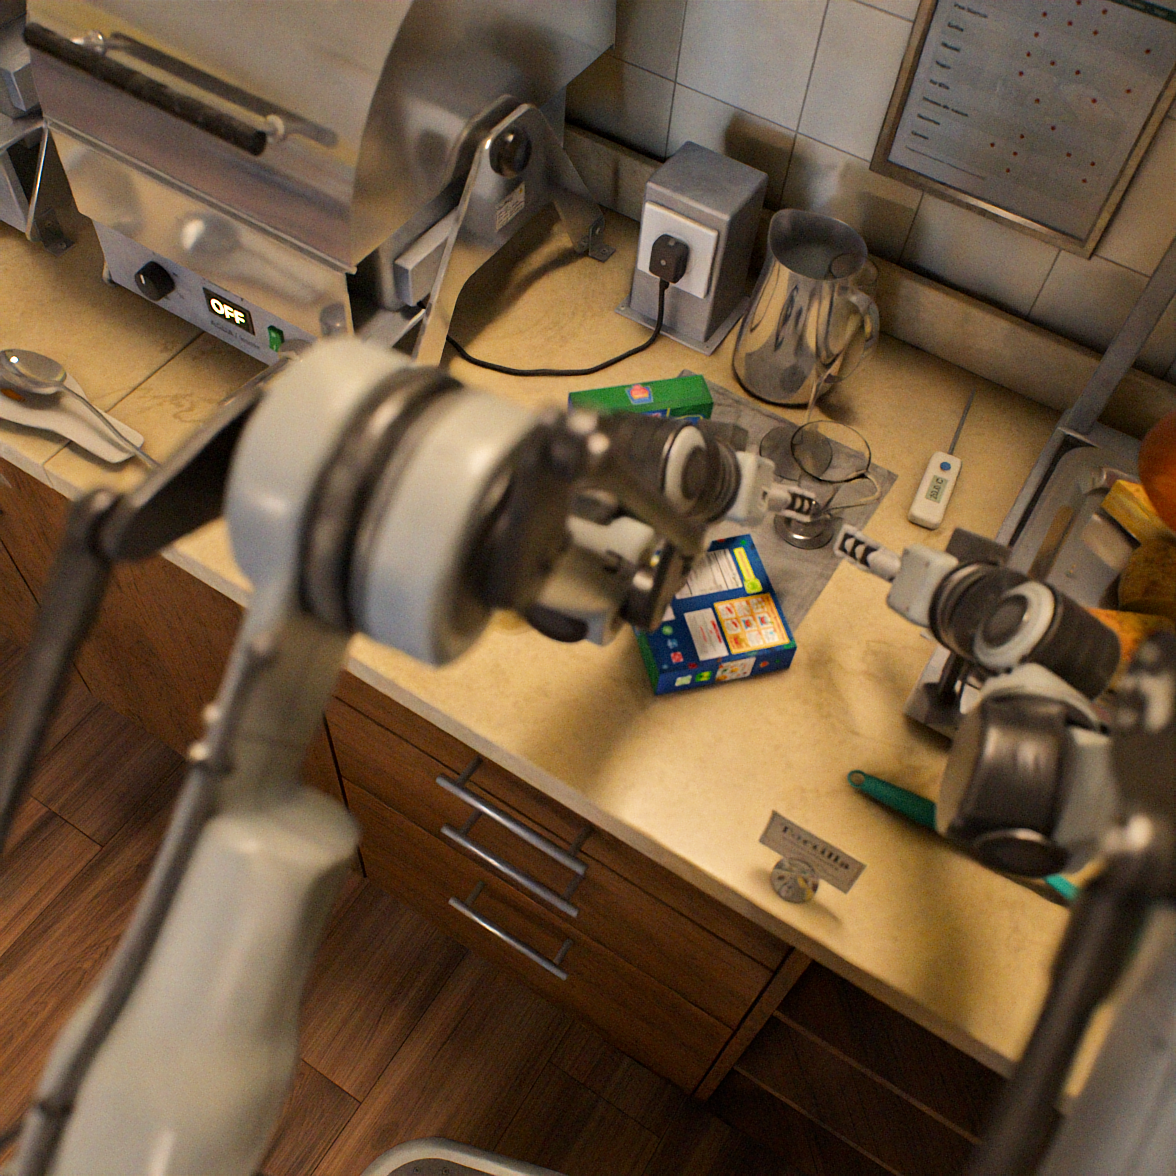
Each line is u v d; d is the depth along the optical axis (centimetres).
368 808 145.5
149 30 96.2
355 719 124.6
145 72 97.9
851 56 113.8
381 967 175.6
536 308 130.3
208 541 109.9
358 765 135.4
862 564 89.0
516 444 38.4
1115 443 115.6
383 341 108.0
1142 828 28.7
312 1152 161.0
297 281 103.0
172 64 96.3
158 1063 40.3
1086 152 107.3
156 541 39.3
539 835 108.1
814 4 112.2
